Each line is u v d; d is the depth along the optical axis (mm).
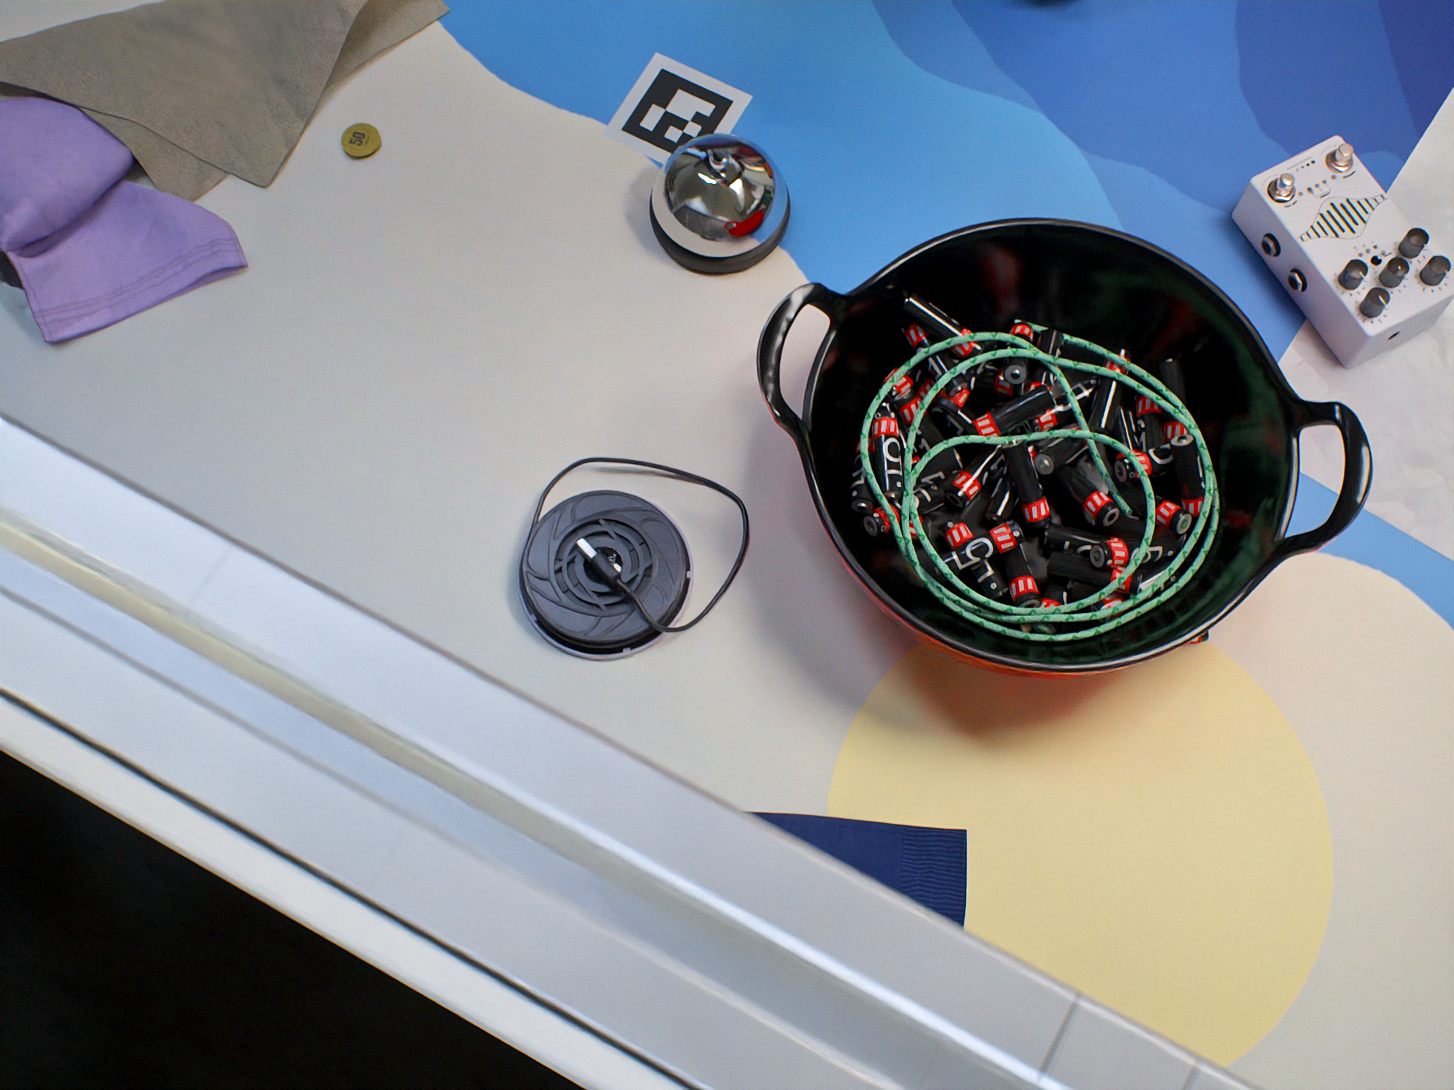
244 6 1073
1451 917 886
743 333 1007
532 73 1071
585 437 984
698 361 1000
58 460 283
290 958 1569
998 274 963
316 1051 1540
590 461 966
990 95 1064
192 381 997
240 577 275
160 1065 1536
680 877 258
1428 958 879
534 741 266
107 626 282
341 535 963
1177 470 921
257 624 272
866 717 925
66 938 1576
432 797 272
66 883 1594
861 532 938
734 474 975
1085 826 904
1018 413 937
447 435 985
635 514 948
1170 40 1077
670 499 970
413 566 957
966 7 1087
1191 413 960
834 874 258
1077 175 1043
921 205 1036
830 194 1039
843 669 934
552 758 265
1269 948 881
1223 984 875
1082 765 915
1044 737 921
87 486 281
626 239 1029
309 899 257
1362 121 1056
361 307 1014
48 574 285
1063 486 944
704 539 961
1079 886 893
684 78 1069
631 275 1021
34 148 1022
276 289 1018
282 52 1068
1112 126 1055
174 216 1020
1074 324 980
